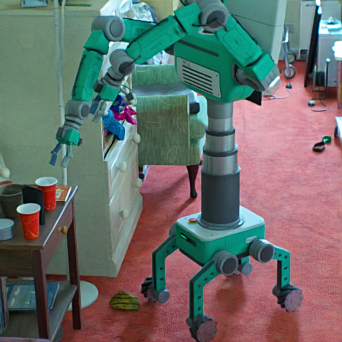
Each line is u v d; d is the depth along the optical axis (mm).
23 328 3451
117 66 3027
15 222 3321
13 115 3990
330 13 7269
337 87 6852
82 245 4191
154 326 3834
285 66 7068
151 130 4861
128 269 4298
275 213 4832
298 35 7523
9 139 4036
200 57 3490
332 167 5405
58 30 3729
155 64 5844
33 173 4084
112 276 4228
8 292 3676
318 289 4090
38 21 3815
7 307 3496
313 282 4148
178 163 4931
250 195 5055
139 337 3760
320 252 4415
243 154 5632
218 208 3726
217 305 3979
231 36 3124
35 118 3982
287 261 3883
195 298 3672
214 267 3674
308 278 4183
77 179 4068
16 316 3532
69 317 3917
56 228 3378
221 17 3040
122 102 4335
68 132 3416
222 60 3375
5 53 3887
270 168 5412
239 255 3798
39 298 3241
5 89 3949
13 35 3852
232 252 3761
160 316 3906
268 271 4250
